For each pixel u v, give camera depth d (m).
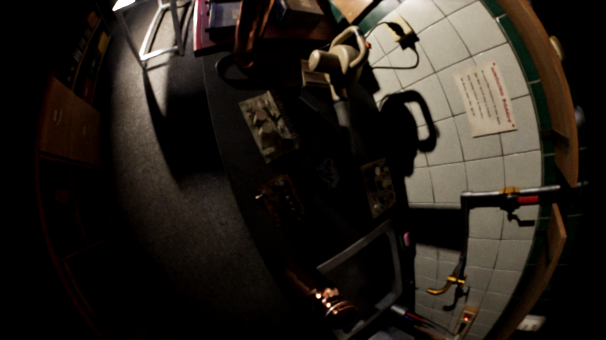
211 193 1.101
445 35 0.285
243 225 1.177
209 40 0.397
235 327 0.981
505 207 0.272
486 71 0.228
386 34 0.462
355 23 0.546
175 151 0.999
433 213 0.561
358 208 0.564
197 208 1.042
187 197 1.017
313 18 0.507
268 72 0.473
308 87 0.527
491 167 0.312
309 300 0.247
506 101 0.206
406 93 0.517
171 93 0.984
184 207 0.998
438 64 0.362
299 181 0.485
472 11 0.153
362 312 0.615
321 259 0.489
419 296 0.687
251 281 1.136
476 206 0.382
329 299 0.235
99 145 0.569
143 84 0.841
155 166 0.914
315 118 0.526
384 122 0.657
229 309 1.005
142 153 0.861
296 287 0.299
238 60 0.398
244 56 0.368
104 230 0.536
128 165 0.788
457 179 0.440
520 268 0.169
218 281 1.022
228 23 0.380
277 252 0.436
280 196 0.454
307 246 0.475
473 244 0.395
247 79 0.437
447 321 0.473
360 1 0.441
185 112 1.044
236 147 0.419
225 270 1.065
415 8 0.306
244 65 0.421
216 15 0.360
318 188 0.508
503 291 0.212
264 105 0.457
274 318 1.152
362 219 0.568
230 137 0.414
